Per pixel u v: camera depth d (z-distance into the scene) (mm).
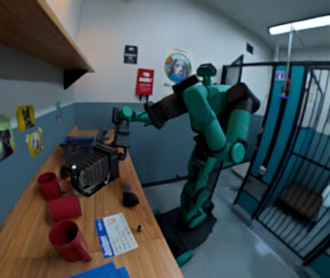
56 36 243
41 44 271
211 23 1398
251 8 1113
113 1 923
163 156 1793
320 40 1093
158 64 1357
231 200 1667
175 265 268
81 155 673
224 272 760
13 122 303
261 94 2298
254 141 2716
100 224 362
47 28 194
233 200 1665
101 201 462
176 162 1922
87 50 1025
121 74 1245
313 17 805
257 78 2099
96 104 1245
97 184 541
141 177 1765
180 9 1196
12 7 102
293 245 868
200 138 807
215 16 1379
